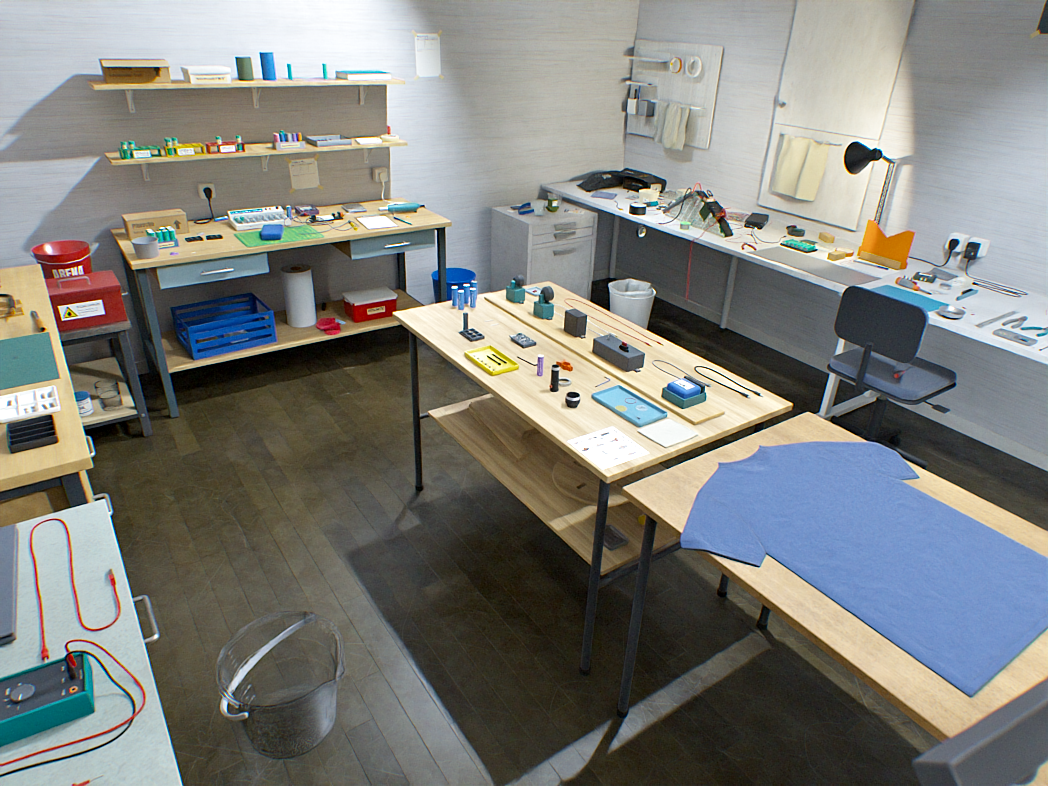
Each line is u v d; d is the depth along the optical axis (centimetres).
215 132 342.6
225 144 327.5
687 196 379.7
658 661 216.1
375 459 307.0
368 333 424.8
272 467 299.0
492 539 263.3
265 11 333.5
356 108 375.6
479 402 274.7
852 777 185.0
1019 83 291.5
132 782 95.0
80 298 279.4
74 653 107.9
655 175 471.7
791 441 186.0
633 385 208.7
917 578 140.8
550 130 449.3
